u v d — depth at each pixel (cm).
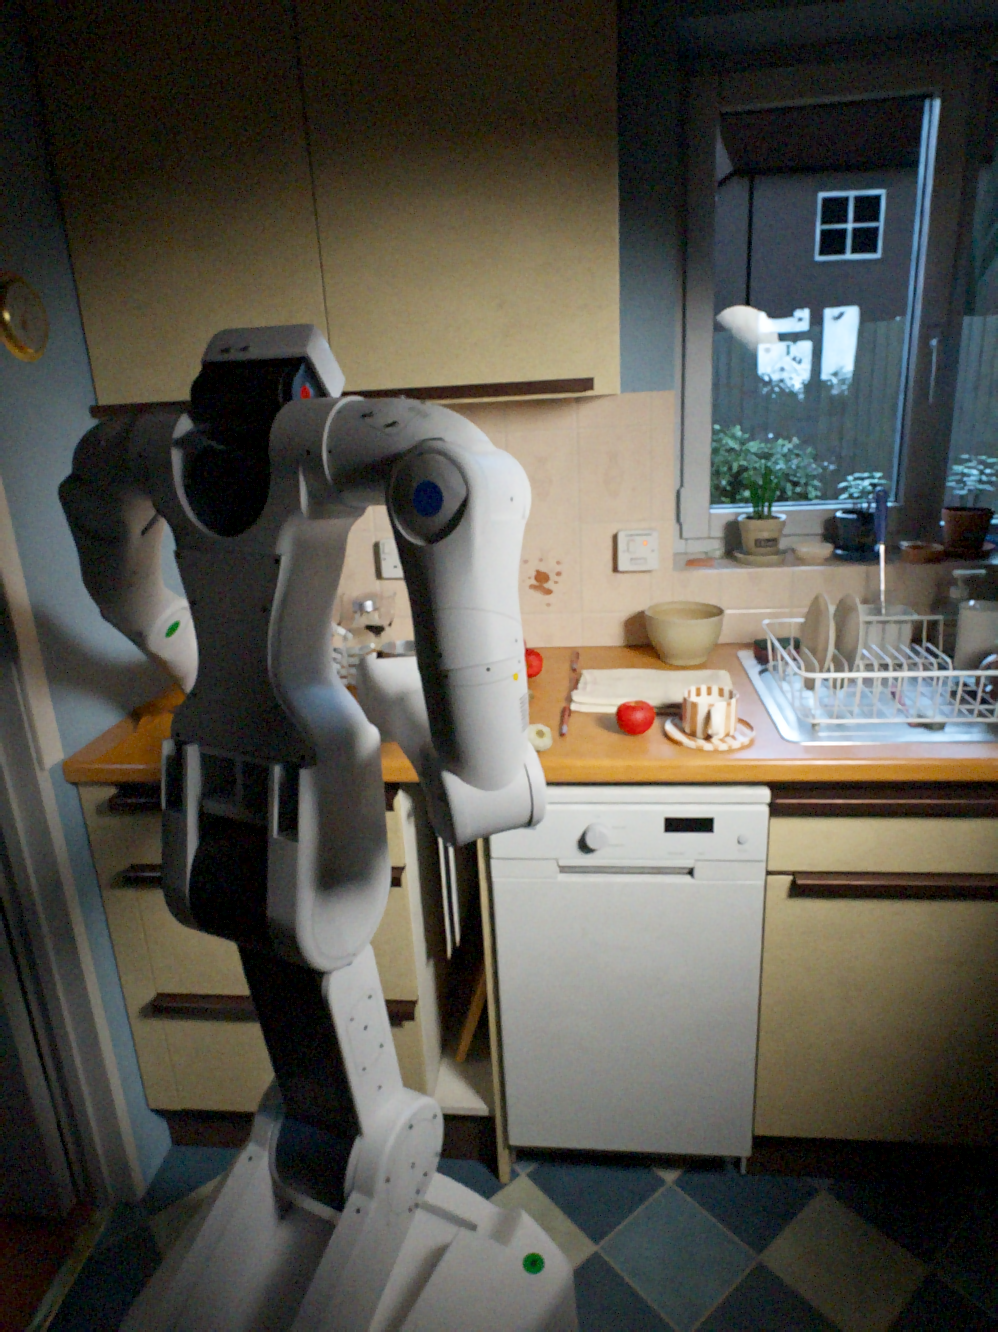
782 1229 153.7
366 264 143.4
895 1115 150.6
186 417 84.0
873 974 142.3
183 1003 157.0
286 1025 98.0
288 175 140.5
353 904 89.3
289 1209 110.9
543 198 137.5
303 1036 97.3
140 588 105.1
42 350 140.7
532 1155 171.4
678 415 193.7
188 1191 167.7
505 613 70.4
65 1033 152.5
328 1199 103.1
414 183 138.8
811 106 174.0
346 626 195.8
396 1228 103.8
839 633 155.1
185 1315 96.6
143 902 153.7
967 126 169.2
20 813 140.4
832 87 169.6
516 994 149.7
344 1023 95.8
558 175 136.3
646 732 142.8
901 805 129.9
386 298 144.7
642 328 170.5
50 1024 153.8
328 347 84.0
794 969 143.7
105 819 149.1
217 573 82.9
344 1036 96.1
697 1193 161.4
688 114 172.9
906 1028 144.9
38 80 140.1
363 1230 97.5
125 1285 150.3
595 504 181.3
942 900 136.9
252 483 81.5
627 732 140.5
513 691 71.1
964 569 177.4
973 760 126.9
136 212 144.7
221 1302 101.7
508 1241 114.8
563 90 132.6
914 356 183.5
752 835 135.1
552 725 147.9
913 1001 143.1
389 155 138.0
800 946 142.2
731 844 135.9
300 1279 104.8
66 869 144.9
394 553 185.8
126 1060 162.2
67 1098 158.9
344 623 195.6
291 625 83.1
